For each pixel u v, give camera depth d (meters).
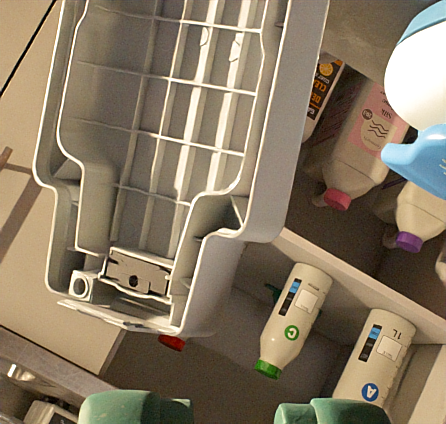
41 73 1.761
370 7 0.541
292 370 2.425
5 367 2.124
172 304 0.423
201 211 0.419
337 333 2.359
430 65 0.483
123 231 0.462
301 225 2.468
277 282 2.190
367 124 2.103
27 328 1.712
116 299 0.455
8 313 1.706
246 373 2.394
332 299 2.116
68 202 0.460
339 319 2.237
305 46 0.402
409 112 0.513
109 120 0.470
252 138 0.403
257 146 0.406
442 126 0.453
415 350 2.146
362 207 2.517
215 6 0.435
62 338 1.726
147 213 0.451
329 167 2.104
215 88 0.432
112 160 0.466
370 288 1.928
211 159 0.436
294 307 1.941
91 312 0.421
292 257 1.973
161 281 0.427
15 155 1.735
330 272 1.950
